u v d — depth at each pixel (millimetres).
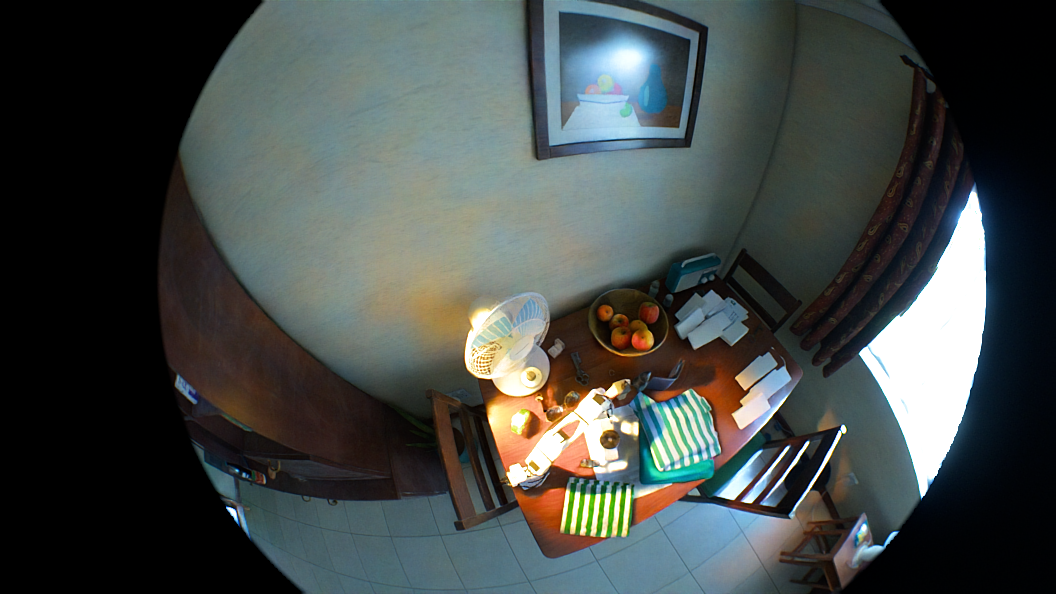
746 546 561
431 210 483
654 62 419
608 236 787
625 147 562
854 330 519
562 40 332
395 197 421
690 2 303
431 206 477
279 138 183
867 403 485
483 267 658
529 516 455
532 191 568
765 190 970
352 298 508
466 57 301
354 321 554
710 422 614
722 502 542
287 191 258
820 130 553
